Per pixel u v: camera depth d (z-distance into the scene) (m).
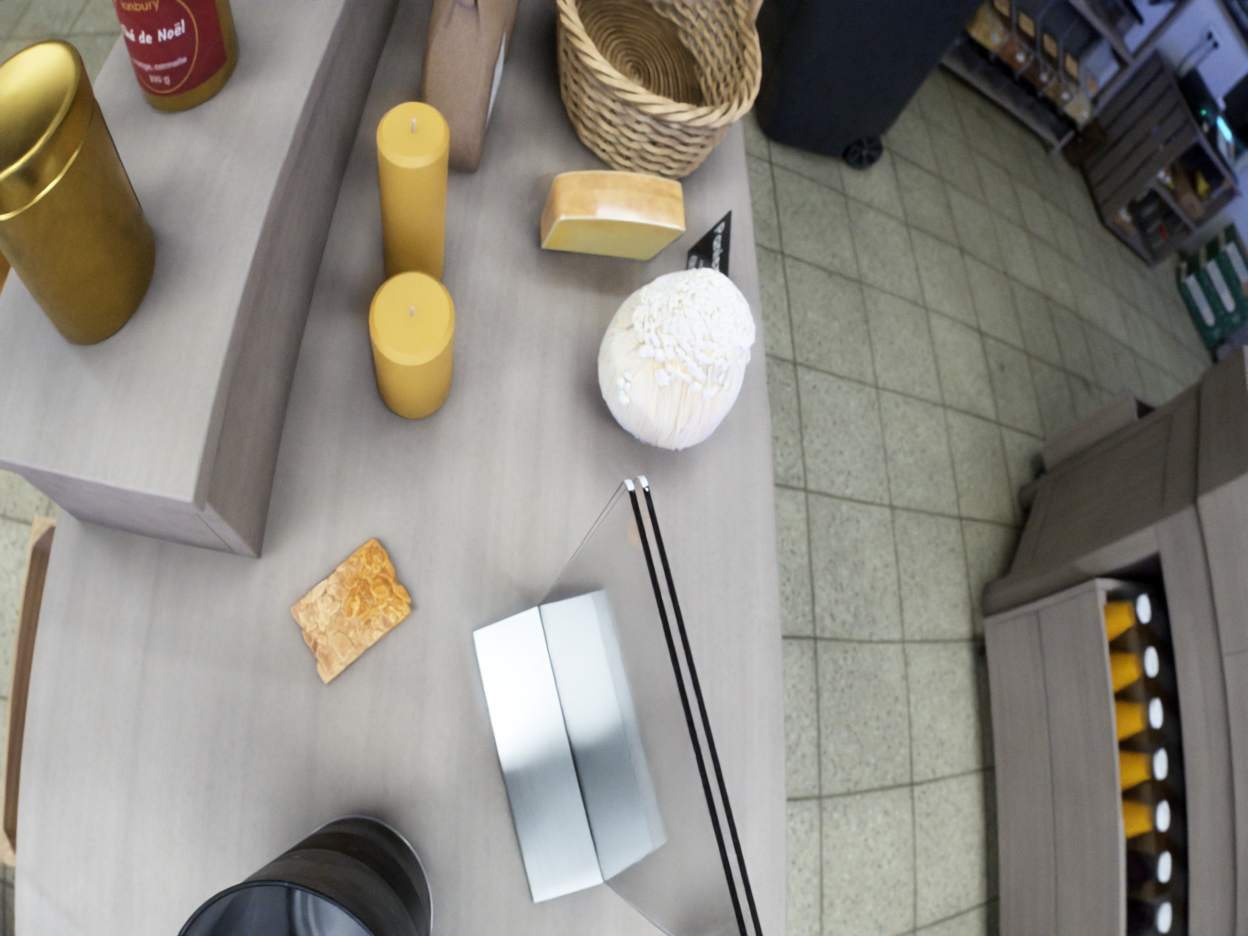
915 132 2.191
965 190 2.193
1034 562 1.426
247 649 0.349
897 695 1.374
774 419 1.495
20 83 0.159
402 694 0.375
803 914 1.143
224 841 0.308
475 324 0.471
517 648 0.390
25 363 0.225
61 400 0.229
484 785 0.374
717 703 0.440
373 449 0.416
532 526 0.437
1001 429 1.805
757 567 0.485
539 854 0.361
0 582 0.812
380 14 0.486
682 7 0.647
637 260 0.540
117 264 0.228
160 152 0.283
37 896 0.243
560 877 0.357
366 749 0.357
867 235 1.851
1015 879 1.173
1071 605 1.163
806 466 1.484
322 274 0.442
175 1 0.240
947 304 1.895
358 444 0.414
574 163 0.553
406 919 0.224
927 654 1.438
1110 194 2.661
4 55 1.082
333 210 0.458
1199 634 0.890
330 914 0.315
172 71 0.270
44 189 0.168
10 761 0.556
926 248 1.952
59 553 0.315
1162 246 2.834
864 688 1.351
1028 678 1.258
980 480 1.694
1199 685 0.870
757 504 0.502
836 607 1.391
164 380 0.252
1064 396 2.020
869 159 1.930
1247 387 0.916
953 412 1.739
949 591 1.523
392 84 0.518
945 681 1.433
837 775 1.263
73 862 0.262
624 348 0.409
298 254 0.383
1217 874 0.729
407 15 0.552
